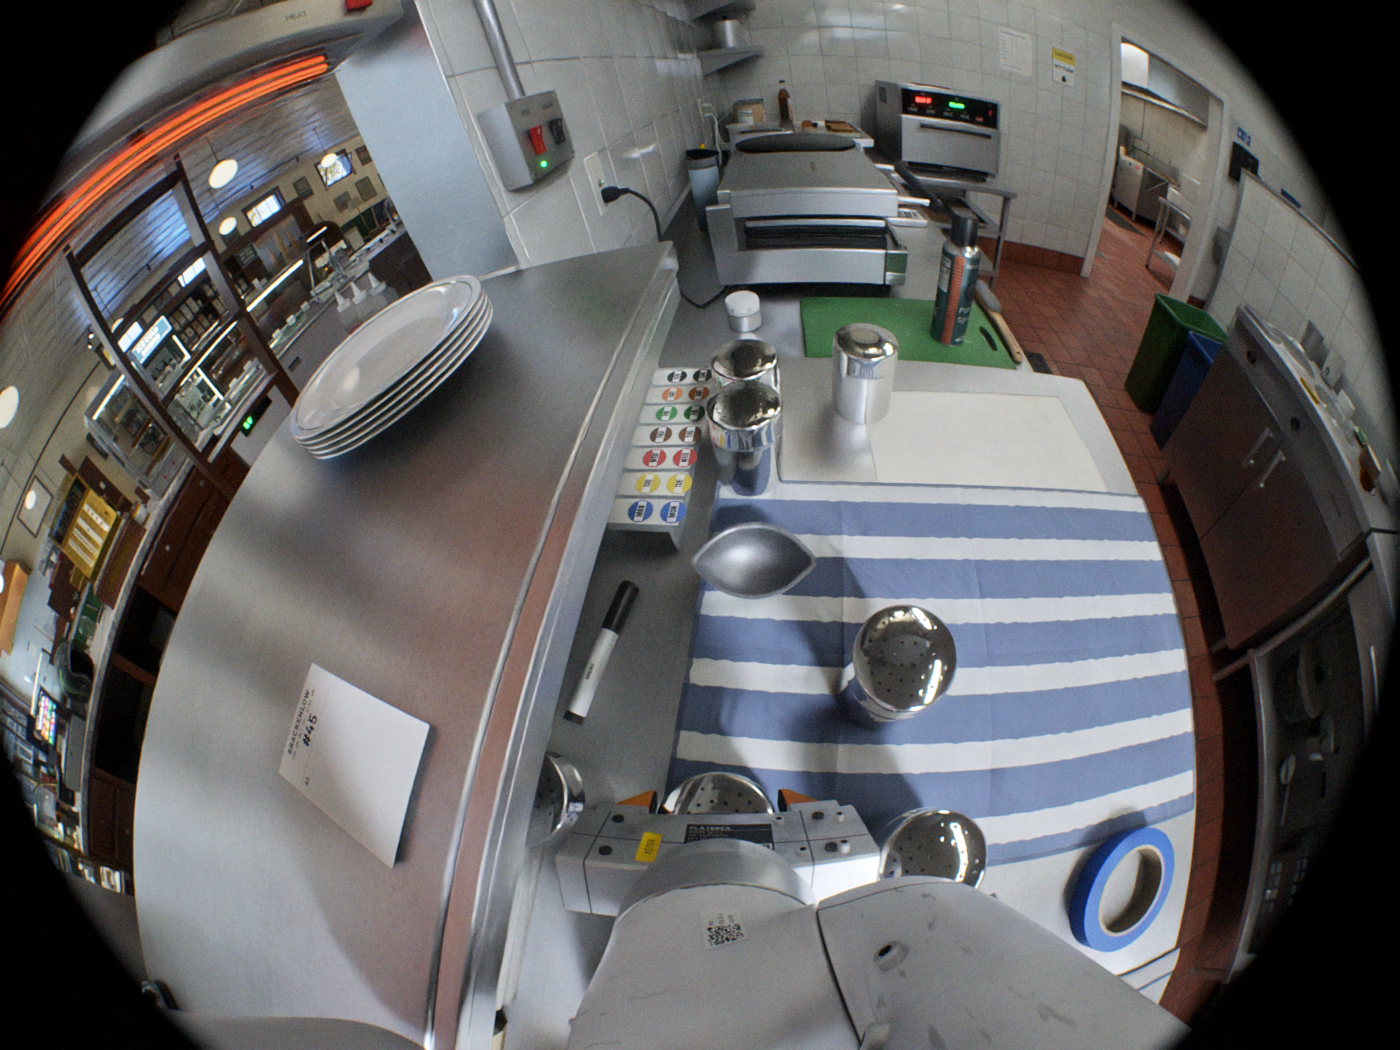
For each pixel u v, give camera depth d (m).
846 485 0.435
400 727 0.181
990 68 1.253
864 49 1.453
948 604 0.345
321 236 4.164
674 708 0.347
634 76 0.724
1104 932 0.122
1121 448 1.345
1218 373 0.714
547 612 0.210
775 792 0.293
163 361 2.337
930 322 0.700
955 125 1.321
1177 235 2.220
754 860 0.126
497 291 0.461
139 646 1.090
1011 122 1.505
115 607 0.773
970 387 0.482
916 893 0.067
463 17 0.241
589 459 0.262
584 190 0.610
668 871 0.123
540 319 0.383
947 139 1.401
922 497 0.410
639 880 0.127
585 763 0.310
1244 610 0.610
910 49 1.357
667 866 0.127
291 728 0.184
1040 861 0.201
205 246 0.513
